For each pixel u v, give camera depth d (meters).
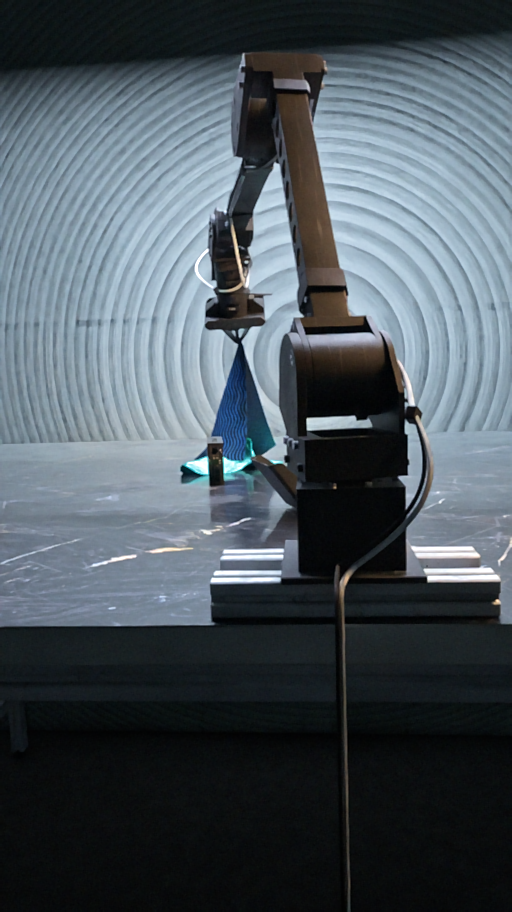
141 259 1.884
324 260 0.615
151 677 0.564
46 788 1.815
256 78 0.711
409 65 1.760
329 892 1.429
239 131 0.773
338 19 1.759
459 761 1.868
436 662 0.526
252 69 0.707
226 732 2.054
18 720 1.940
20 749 1.952
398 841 1.570
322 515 0.534
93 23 1.810
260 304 1.289
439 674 0.537
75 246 1.894
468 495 0.986
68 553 0.755
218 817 1.674
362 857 1.524
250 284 1.869
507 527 0.799
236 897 1.424
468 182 1.787
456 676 0.545
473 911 1.368
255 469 1.289
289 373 0.569
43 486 1.187
